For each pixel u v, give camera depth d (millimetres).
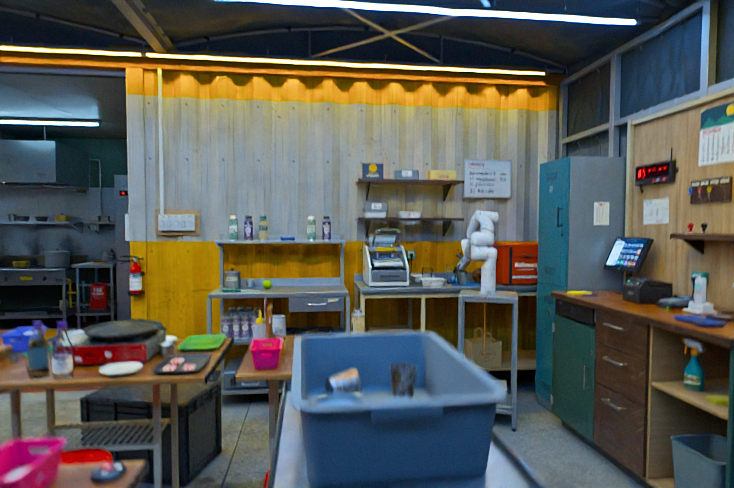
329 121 3770
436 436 786
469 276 3805
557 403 3020
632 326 2316
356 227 3838
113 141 6422
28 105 4651
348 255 3874
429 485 785
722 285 2399
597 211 3095
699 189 2487
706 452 2172
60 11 3114
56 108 4772
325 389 1230
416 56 3828
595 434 2618
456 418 787
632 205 3066
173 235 3692
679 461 2089
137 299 3625
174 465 2208
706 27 2515
